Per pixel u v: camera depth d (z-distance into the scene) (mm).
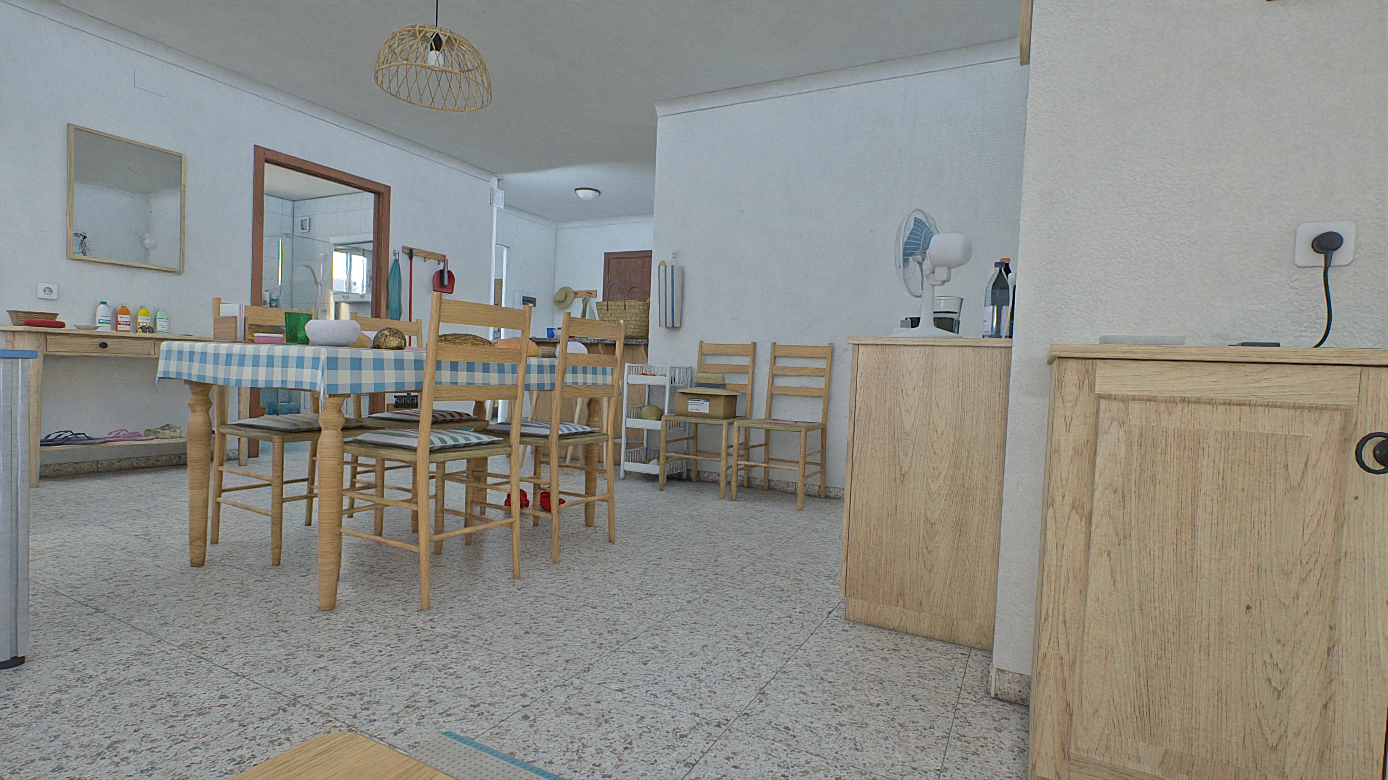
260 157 4396
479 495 3096
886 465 1907
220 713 1317
